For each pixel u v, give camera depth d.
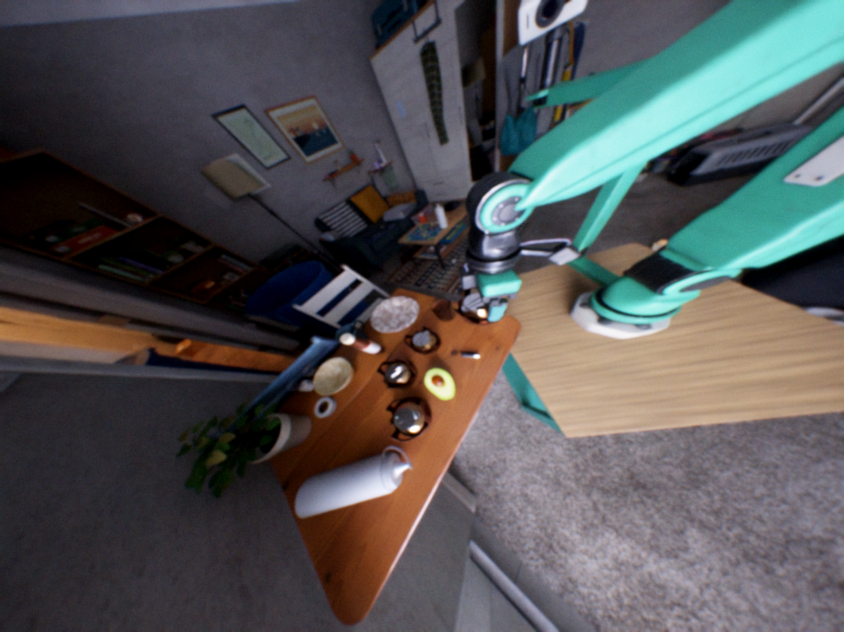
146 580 0.242
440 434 0.386
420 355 0.527
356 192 2.159
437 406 0.424
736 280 0.951
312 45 1.546
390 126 2.314
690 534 0.556
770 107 1.391
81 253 1.041
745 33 0.083
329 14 1.548
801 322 0.347
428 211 2.169
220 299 1.732
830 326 0.331
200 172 1.283
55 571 0.220
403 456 0.382
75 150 1.031
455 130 2.037
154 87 1.125
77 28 0.925
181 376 0.610
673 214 1.358
